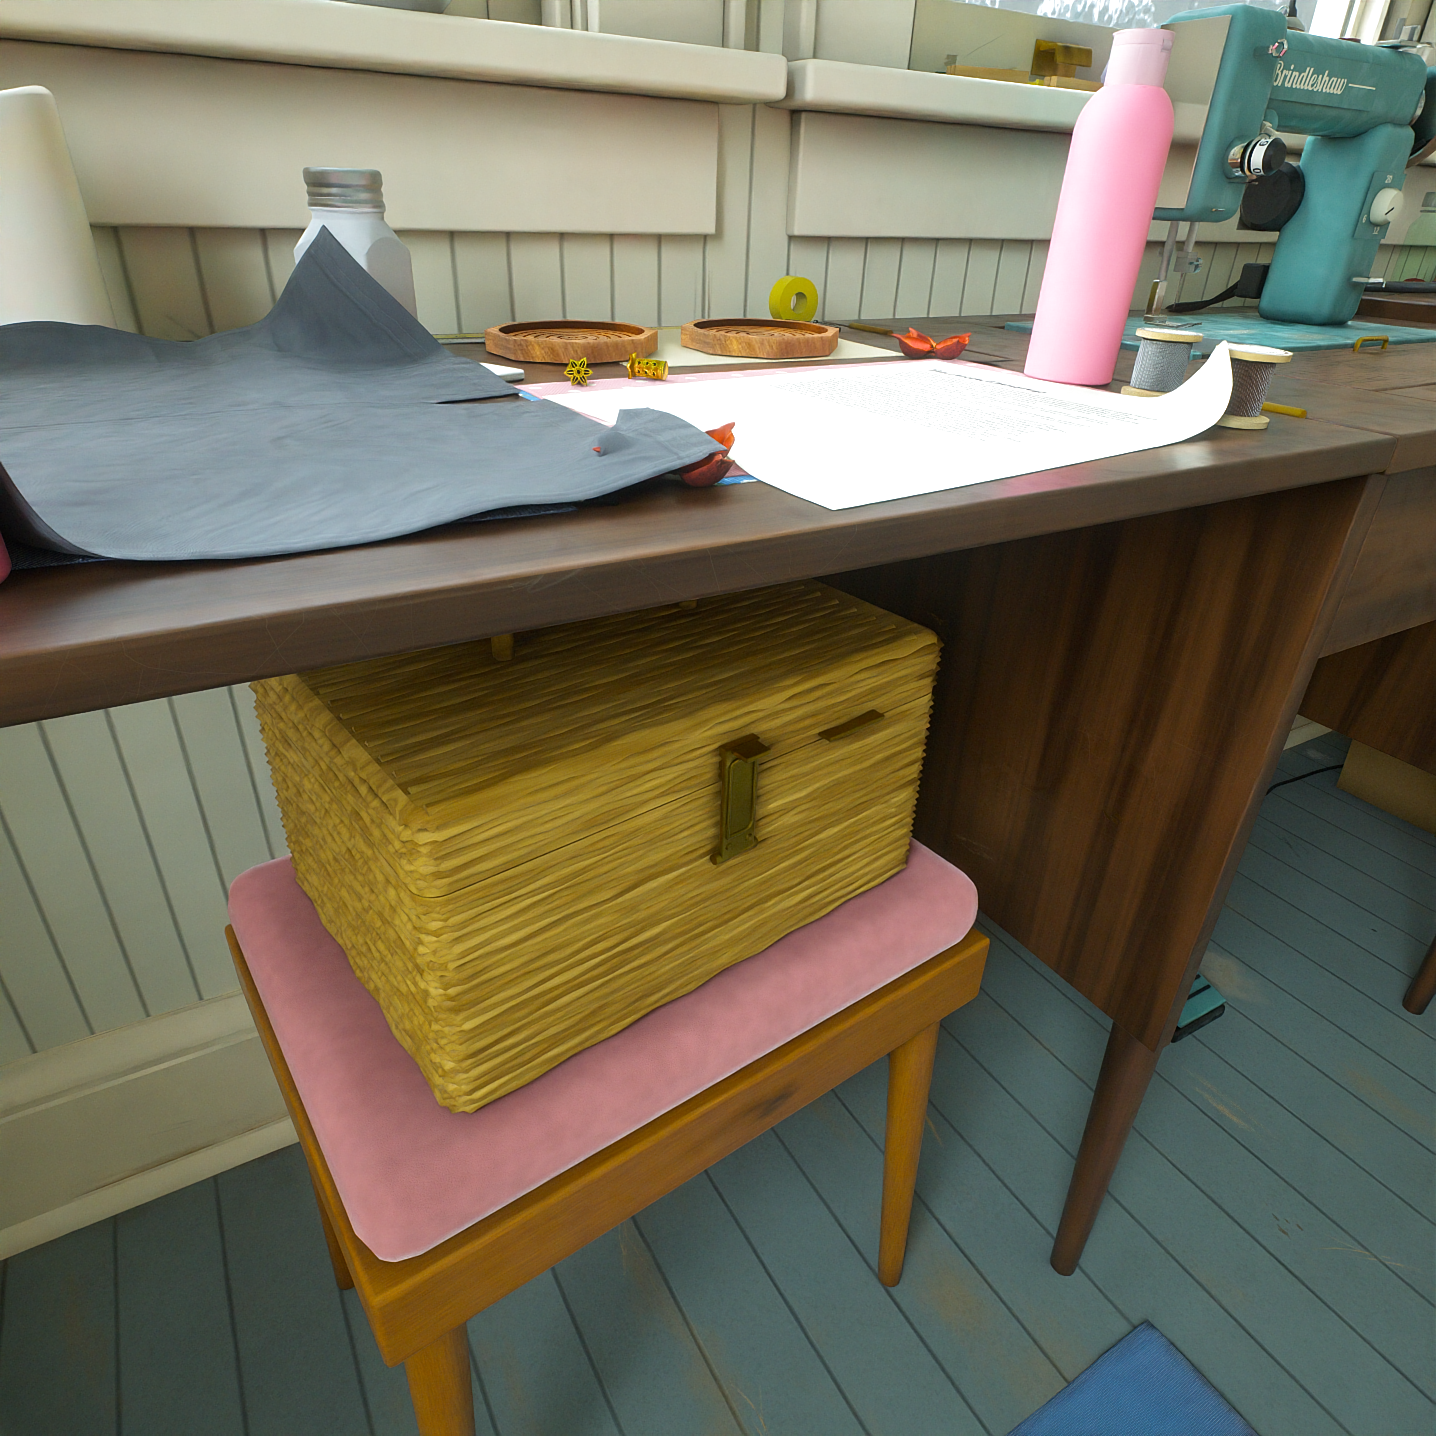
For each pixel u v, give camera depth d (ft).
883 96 2.362
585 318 2.444
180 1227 2.777
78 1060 2.603
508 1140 1.425
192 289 1.998
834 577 2.891
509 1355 2.499
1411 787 4.757
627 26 2.138
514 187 2.173
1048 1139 3.132
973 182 2.787
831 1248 2.782
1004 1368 2.509
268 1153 2.994
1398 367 2.131
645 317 2.523
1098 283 1.666
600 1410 2.393
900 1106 2.303
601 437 1.038
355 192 1.603
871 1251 2.778
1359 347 2.445
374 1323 1.377
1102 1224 2.875
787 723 1.537
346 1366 2.464
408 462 1.063
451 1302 1.450
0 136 1.427
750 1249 2.772
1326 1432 2.400
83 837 2.384
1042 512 1.104
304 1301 2.604
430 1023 1.347
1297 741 5.523
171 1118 2.809
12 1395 2.382
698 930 1.607
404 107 1.998
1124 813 2.127
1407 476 1.600
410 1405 2.390
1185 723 1.939
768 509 0.999
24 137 1.451
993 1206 2.915
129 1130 2.754
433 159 2.067
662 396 1.514
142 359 1.585
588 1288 2.659
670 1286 2.671
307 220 2.000
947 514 1.029
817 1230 2.830
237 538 0.839
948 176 2.736
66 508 0.888
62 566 0.789
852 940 1.820
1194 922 2.028
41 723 2.220
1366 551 1.644
